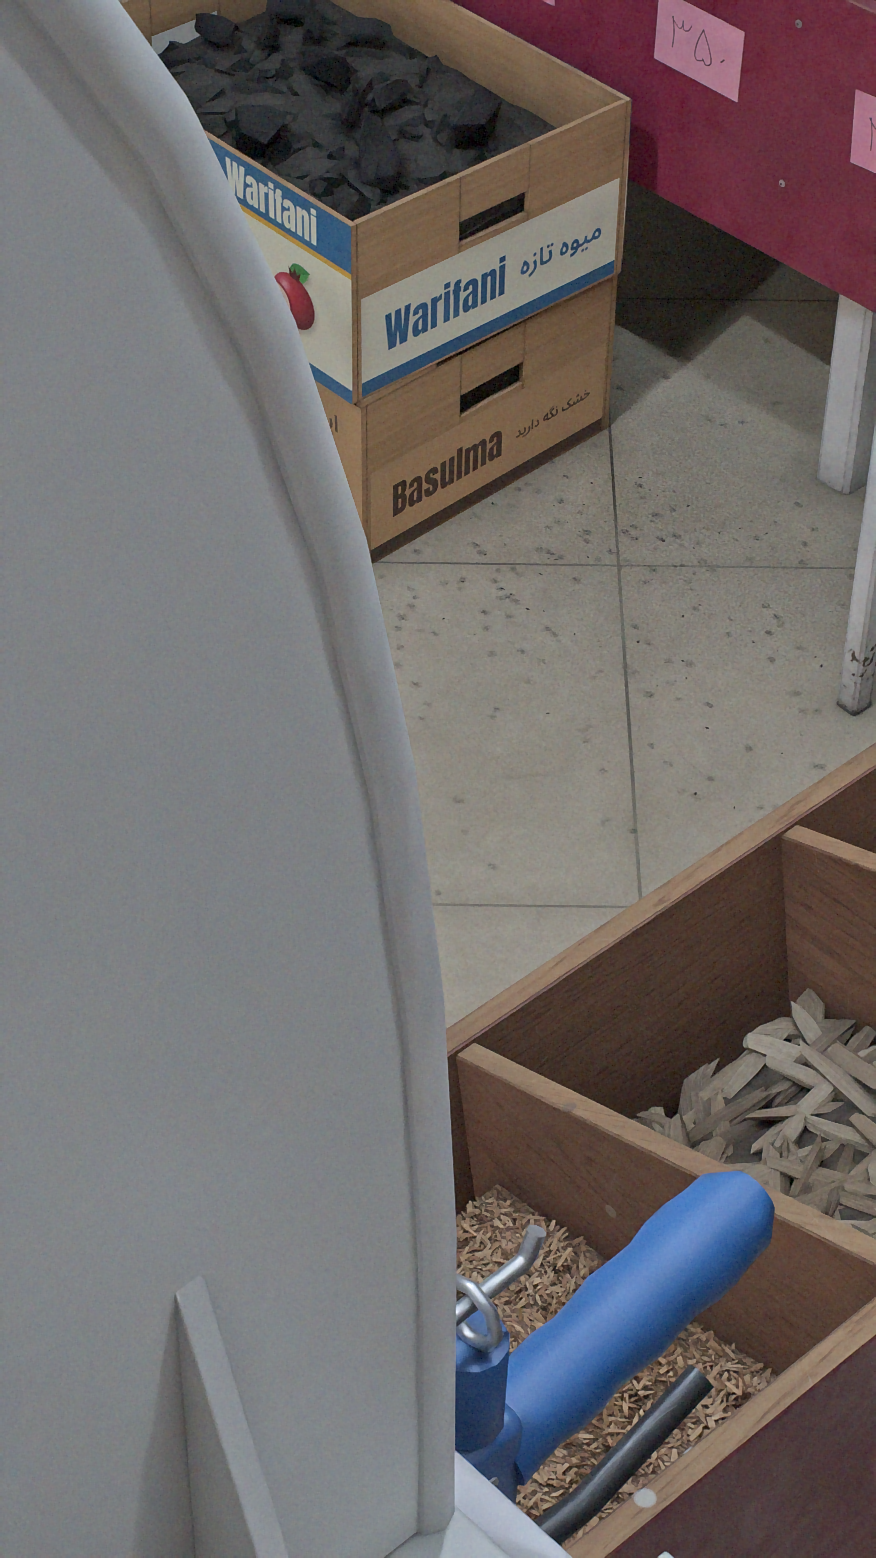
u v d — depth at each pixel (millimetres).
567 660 2553
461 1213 1743
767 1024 1896
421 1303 698
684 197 2651
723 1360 1621
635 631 2583
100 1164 577
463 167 2569
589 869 2359
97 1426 626
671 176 2652
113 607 495
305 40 2707
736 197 2600
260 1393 668
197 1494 664
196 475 493
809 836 1860
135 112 438
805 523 2702
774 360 2898
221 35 2720
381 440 2569
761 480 2751
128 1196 590
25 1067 544
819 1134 1784
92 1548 651
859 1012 1891
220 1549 669
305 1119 621
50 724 499
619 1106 1856
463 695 2517
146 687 512
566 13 2658
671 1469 1390
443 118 2616
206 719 528
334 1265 661
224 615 517
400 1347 704
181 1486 664
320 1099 621
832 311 2964
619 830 2393
